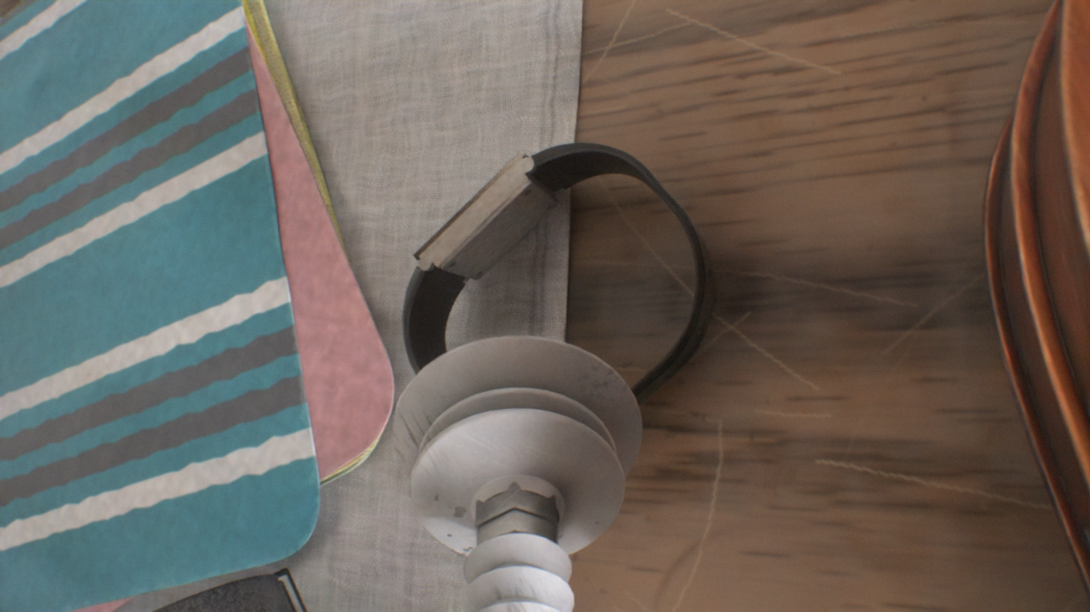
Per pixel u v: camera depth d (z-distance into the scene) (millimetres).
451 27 230
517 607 99
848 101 180
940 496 162
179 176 264
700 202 192
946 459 163
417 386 129
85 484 263
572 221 207
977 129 168
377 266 230
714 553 180
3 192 306
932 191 170
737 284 186
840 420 172
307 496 223
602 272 201
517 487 118
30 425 280
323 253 233
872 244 174
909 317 169
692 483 184
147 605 252
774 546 175
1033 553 154
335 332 227
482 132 221
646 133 201
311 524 222
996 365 161
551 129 212
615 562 190
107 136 284
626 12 208
